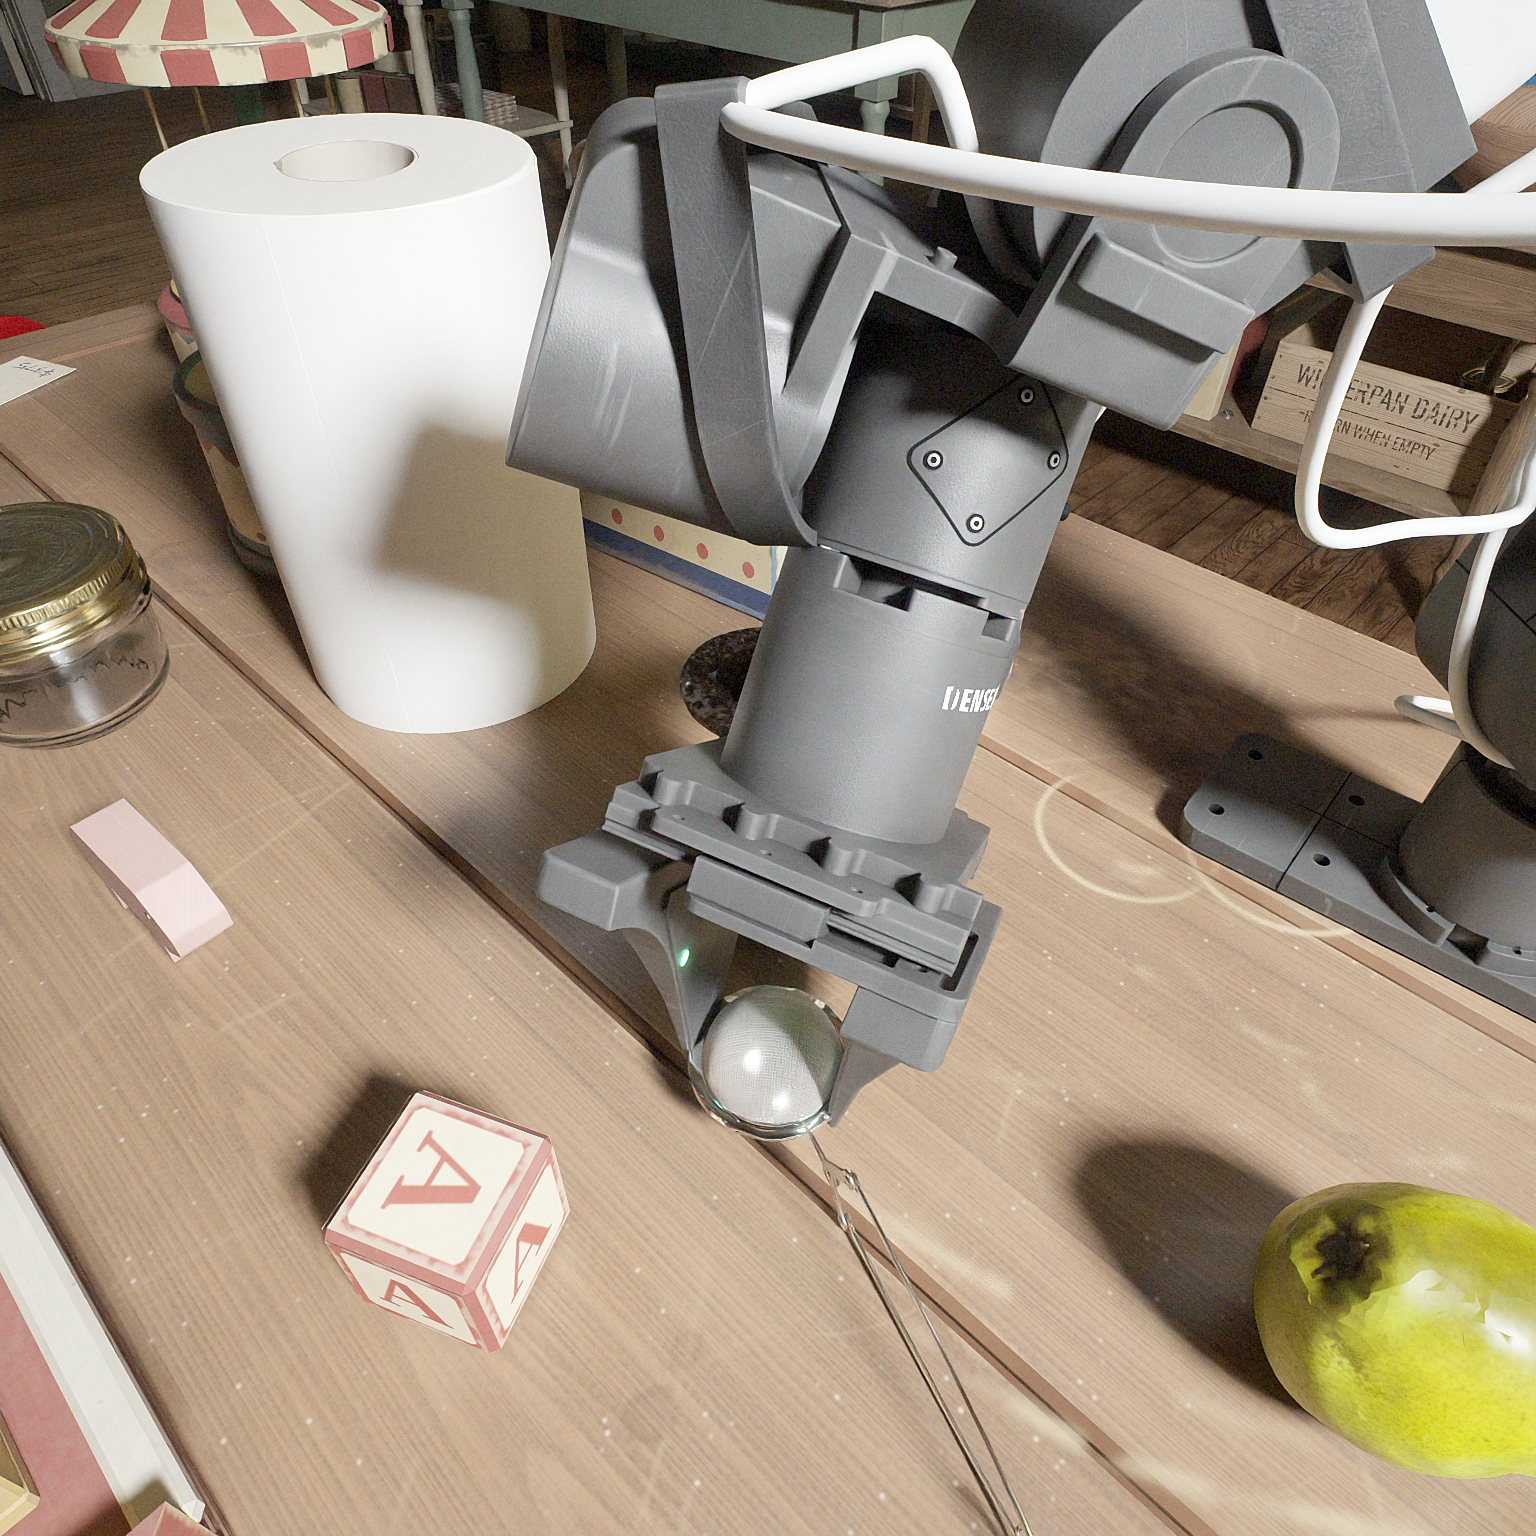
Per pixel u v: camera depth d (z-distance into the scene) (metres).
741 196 0.171
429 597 0.405
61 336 0.752
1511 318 1.524
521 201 0.351
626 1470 0.257
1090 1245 0.297
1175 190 0.121
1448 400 1.687
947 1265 0.293
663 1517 0.250
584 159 0.193
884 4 1.872
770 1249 0.295
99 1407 0.231
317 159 0.374
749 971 0.364
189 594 0.523
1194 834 0.401
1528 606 0.293
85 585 0.402
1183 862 0.408
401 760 0.438
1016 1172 0.313
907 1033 0.207
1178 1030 0.349
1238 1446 0.262
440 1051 0.339
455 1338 0.274
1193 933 0.378
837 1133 0.321
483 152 0.365
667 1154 0.315
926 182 0.142
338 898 0.384
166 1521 0.210
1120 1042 0.345
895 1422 0.265
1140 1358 0.276
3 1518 0.214
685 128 0.167
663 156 0.171
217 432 0.475
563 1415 0.265
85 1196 0.304
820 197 0.196
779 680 0.233
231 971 0.361
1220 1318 0.284
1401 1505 0.254
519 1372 0.272
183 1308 0.282
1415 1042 0.346
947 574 0.218
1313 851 0.392
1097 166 0.170
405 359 0.345
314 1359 0.274
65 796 0.420
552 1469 0.257
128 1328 0.278
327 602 0.411
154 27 0.537
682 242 0.177
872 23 1.931
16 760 0.435
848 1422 0.265
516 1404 0.267
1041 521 0.225
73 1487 0.223
